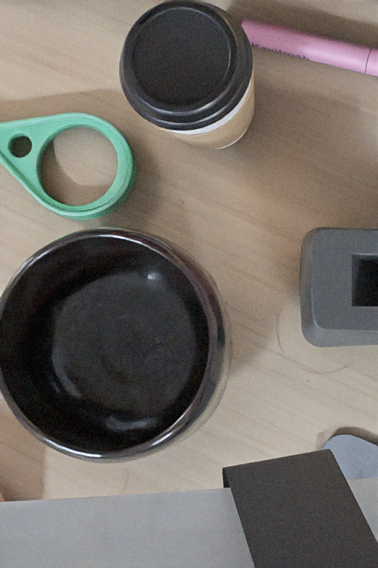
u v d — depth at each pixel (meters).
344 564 0.087
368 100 0.646
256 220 0.650
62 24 0.683
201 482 0.639
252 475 0.101
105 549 0.095
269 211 0.649
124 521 0.098
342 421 0.630
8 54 0.687
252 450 0.636
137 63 0.560
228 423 0.640
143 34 0.561
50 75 0.681
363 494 0.098
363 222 0.639
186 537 0.095
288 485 0.098
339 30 0.653
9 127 0.670
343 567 0.086
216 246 0.652
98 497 0.102
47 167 0.675
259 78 0.658
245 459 0.637
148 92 0.559
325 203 0.644
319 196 0.645
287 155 0.651
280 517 0.094
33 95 0.681
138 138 0.667
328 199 0.644
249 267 0.648
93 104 0.674
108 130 0.660
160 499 0.101
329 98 0.650
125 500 0.101
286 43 0.644
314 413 0.633
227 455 0.639
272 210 0.649
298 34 0.643
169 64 0.558
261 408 0.638
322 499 0.096
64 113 0.664
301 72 0.654
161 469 0.644
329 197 0.644
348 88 0.649
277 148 0.652
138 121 0.668
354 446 0.623
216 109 0.556
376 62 0.633
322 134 0.648
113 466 0.649
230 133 0.610
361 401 0.629
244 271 0.648
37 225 0.672
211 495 0.100
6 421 0.663
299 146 0.650
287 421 0.635
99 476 0.650
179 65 0.557
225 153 0.657
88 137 0.673
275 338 0.641
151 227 0.660
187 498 0.100
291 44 0.643
